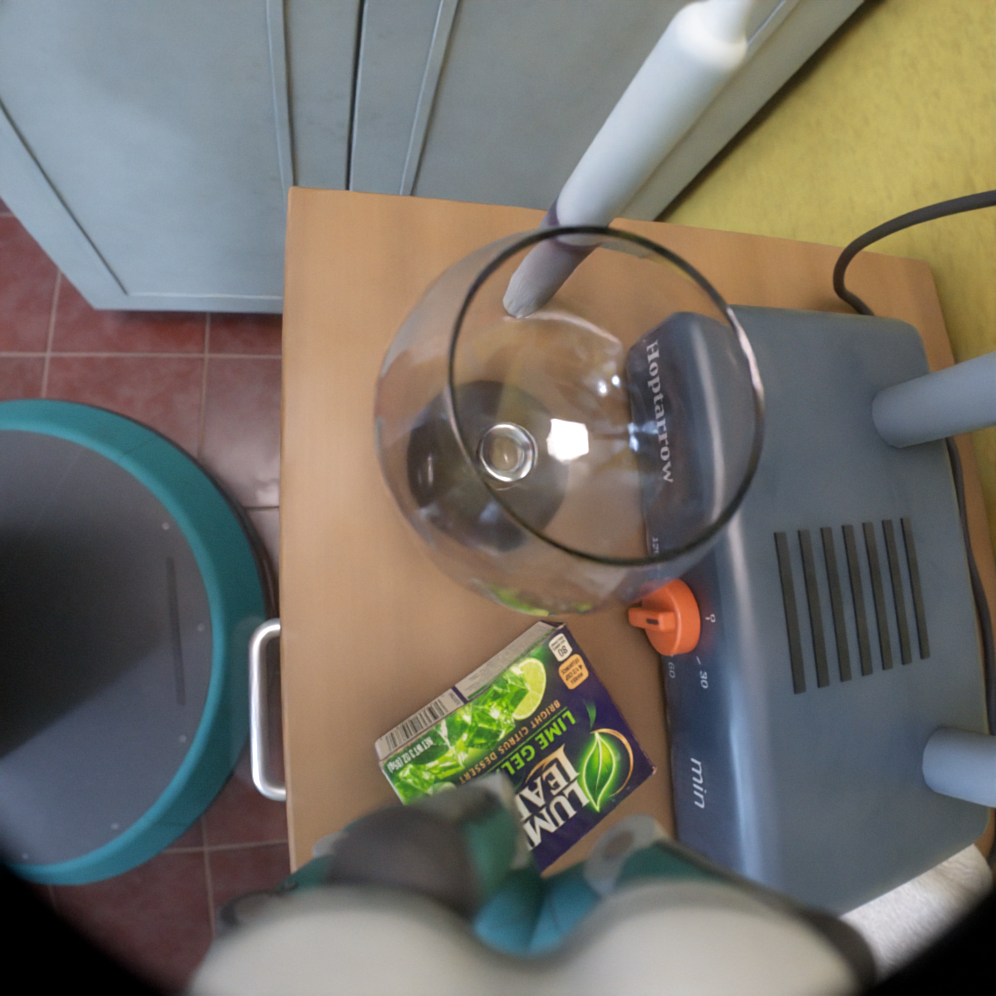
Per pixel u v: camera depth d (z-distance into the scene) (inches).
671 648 9.00
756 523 8.77
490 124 21.58
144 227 25.86
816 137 19.96
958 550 9.92
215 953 2.06
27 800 21.31
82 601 24.09
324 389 9.94
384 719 8.98
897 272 14.94
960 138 14.76
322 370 10.00
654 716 10.22
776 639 8.41
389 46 17.63
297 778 8.41
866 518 9.43
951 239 15.28
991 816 11.90
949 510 10.07
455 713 8.27
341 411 9.93
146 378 36.45
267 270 31.12
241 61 17.49
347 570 9.36
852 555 9.11
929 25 15.24
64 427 25.63
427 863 2.41
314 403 9.83
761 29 17.56
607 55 18.63
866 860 7.98
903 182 16.68
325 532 9.40
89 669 23.52
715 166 25.69
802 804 7.91
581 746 8.64
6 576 23.34
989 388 7.95
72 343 35.53
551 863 8.13
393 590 9.49
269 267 30.82
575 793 8.43
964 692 9.25
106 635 24.06
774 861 7.63
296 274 10.27
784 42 18.20
